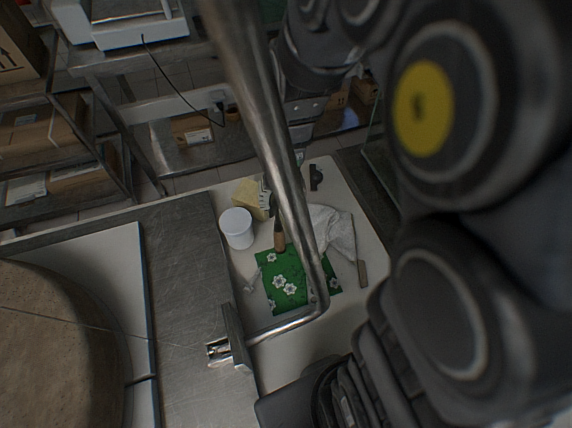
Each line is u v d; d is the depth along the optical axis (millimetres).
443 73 62
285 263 692
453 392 88
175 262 664
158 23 1159
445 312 77
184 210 739
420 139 72
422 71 67
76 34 1175
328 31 144
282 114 148
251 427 500
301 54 174
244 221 660
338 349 595
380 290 138
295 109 259
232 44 109
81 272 624
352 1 92
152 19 1165
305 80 205
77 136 1443
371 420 181
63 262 637
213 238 695
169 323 593
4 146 1365
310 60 173
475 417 90
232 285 640
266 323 623
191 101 1560
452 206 73
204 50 1251
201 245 686
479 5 54
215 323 592
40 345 443
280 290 658
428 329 85
